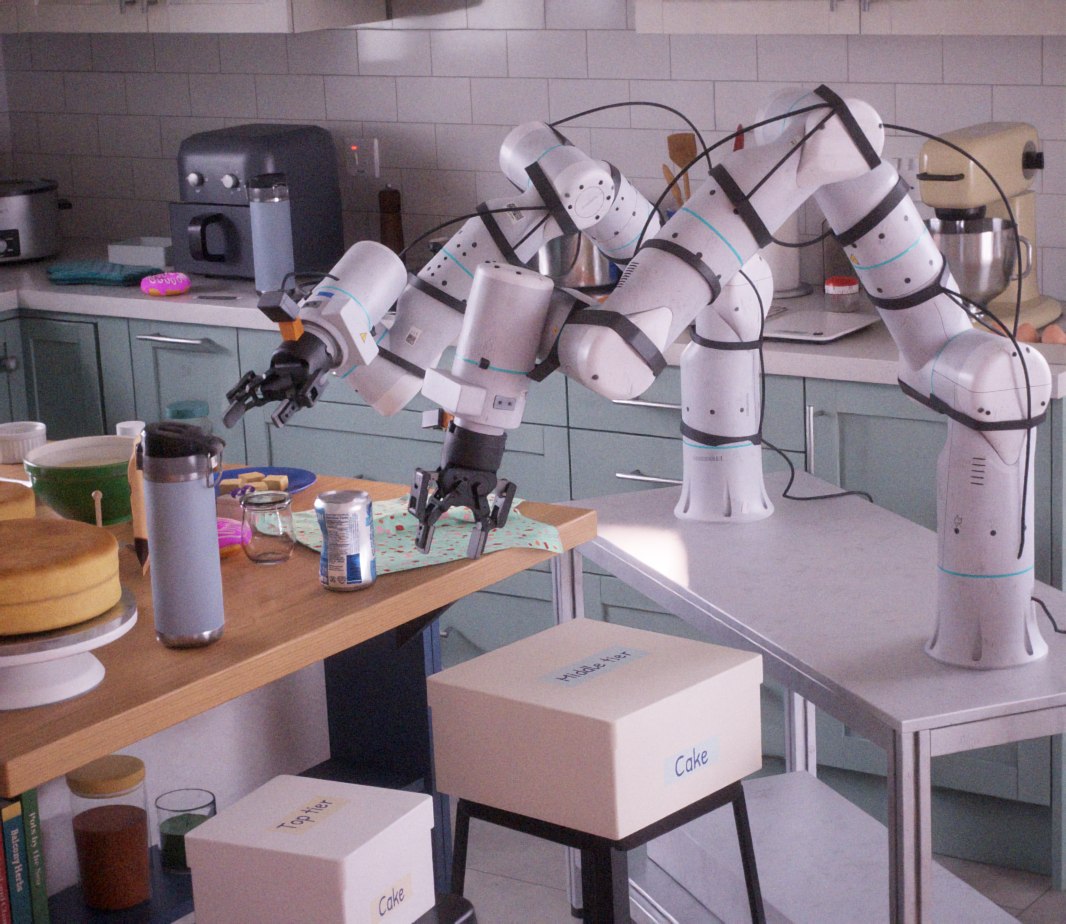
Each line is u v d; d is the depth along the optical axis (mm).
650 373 3091
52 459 3608
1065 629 3472
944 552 3342
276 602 3135
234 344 5227
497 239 3720
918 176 4434
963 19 4432
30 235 5846
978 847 4550
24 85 6231
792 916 3761
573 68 5318
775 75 5053
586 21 5274
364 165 5676
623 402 4657
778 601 3660
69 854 3354
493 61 5429
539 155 3768
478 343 3145
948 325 3309
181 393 5353
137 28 5521
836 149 3107
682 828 4112
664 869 4202
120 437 3635
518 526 3412
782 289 4993
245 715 3619
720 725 3155
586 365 3065
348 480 3720
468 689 3128
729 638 3621
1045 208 4791
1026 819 4482
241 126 5583
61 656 2744
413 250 5663
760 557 3885
